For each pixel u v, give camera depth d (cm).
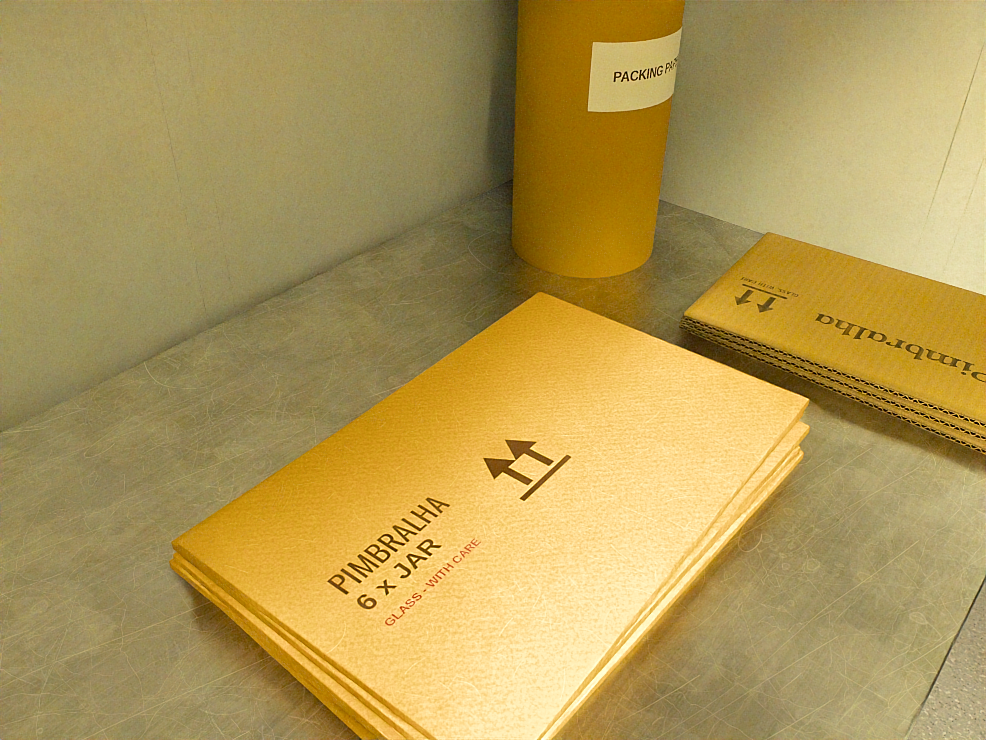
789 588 57.4
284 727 49.0
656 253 93.6
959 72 82.7
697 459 60.0
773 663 52.8
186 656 52.6
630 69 77.3
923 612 56.0
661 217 100.4
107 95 69.2
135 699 50.2
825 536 61.1
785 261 87.3
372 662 46.7
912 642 54.1
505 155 112.4
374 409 63.9
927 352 74.9
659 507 56.3
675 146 105.6
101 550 59.2
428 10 92.3
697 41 97.9
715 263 92.0
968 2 79.7
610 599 50.3
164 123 74.0
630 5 74.1
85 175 70.4
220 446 67.8
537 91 80.8
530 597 50.4
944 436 69.8
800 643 54.0
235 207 83.0
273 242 88.2
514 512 55.8
